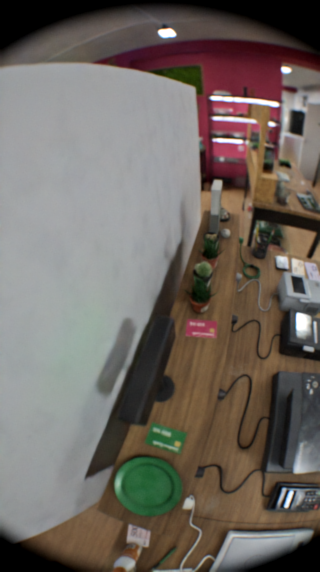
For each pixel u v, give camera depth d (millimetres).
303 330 581
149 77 365
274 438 431
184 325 572
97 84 230
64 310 323
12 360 225
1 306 201
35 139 182
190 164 981
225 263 704
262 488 374
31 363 260
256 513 323
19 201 196
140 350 740
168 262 887
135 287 593
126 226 470
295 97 4466
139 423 275
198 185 1296
